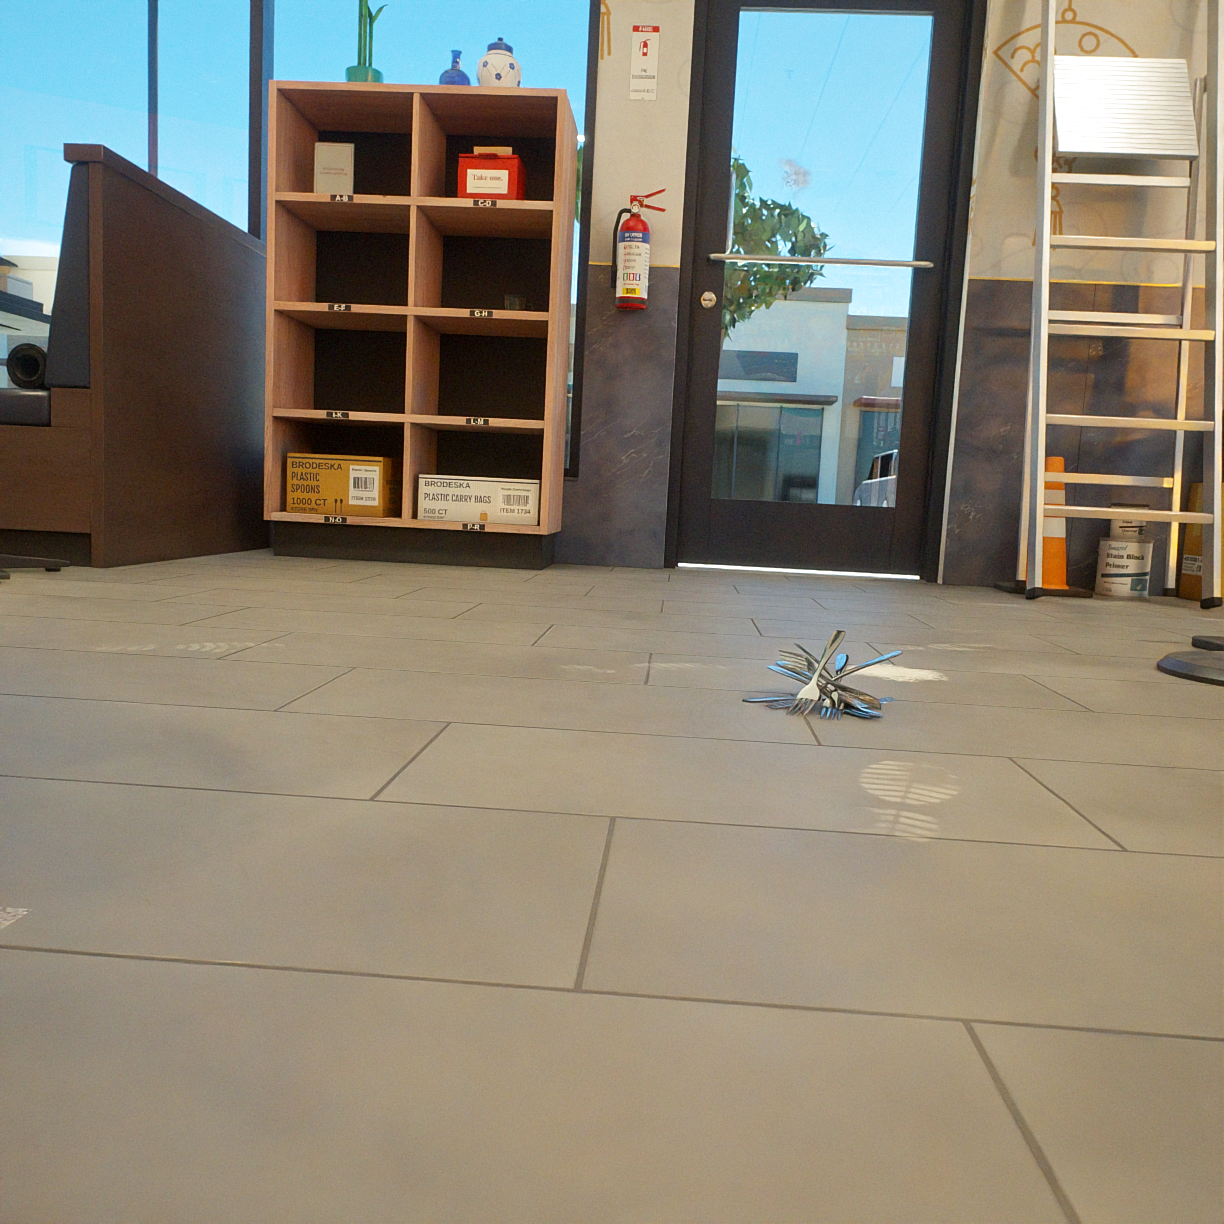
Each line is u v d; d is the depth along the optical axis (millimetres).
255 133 3833
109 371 2739
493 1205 386
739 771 1022
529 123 3516
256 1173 397
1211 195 3343
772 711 1324
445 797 888
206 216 3224
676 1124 441
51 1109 430
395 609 2194
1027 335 3652
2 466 2753
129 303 2818
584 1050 496
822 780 1004
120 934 595
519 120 3492
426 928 624
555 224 3306
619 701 1338
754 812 890
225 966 563
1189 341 3623
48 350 2714
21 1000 516
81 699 1193
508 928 630
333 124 3624
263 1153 409
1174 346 3627
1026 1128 451
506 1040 502
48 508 2758
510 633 1917
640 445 3774
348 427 3805
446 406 3776
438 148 3570
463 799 885
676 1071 482
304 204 3389
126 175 2762
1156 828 902
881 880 743
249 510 3681
